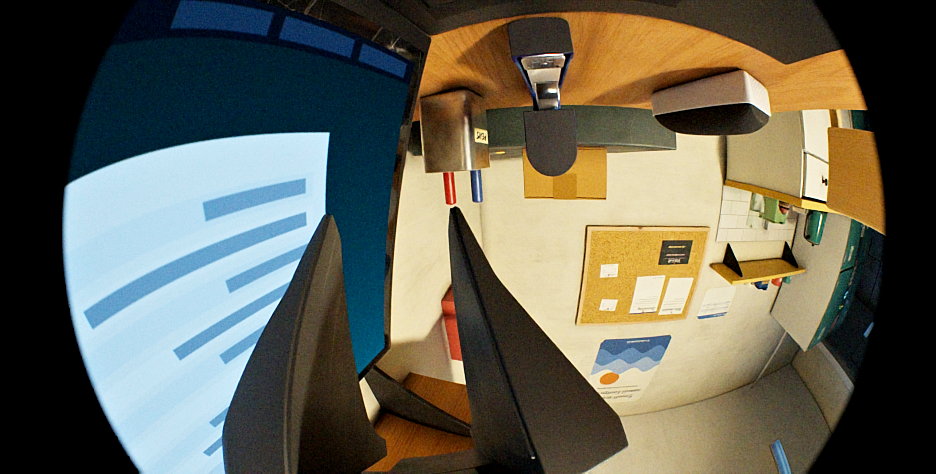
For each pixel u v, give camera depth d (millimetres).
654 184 853
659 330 1025
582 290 1072
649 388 1148
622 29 91
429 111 245
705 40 64
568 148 121
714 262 831
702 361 977
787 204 345
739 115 89
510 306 51
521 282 1167
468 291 59
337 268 67
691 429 863
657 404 1170
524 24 98
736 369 884
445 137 247
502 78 205
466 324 66
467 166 249
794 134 208
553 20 93
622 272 990
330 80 58
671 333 1005
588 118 351
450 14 75
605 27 94
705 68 98
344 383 57
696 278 871
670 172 812
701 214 805
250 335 53
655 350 1063
